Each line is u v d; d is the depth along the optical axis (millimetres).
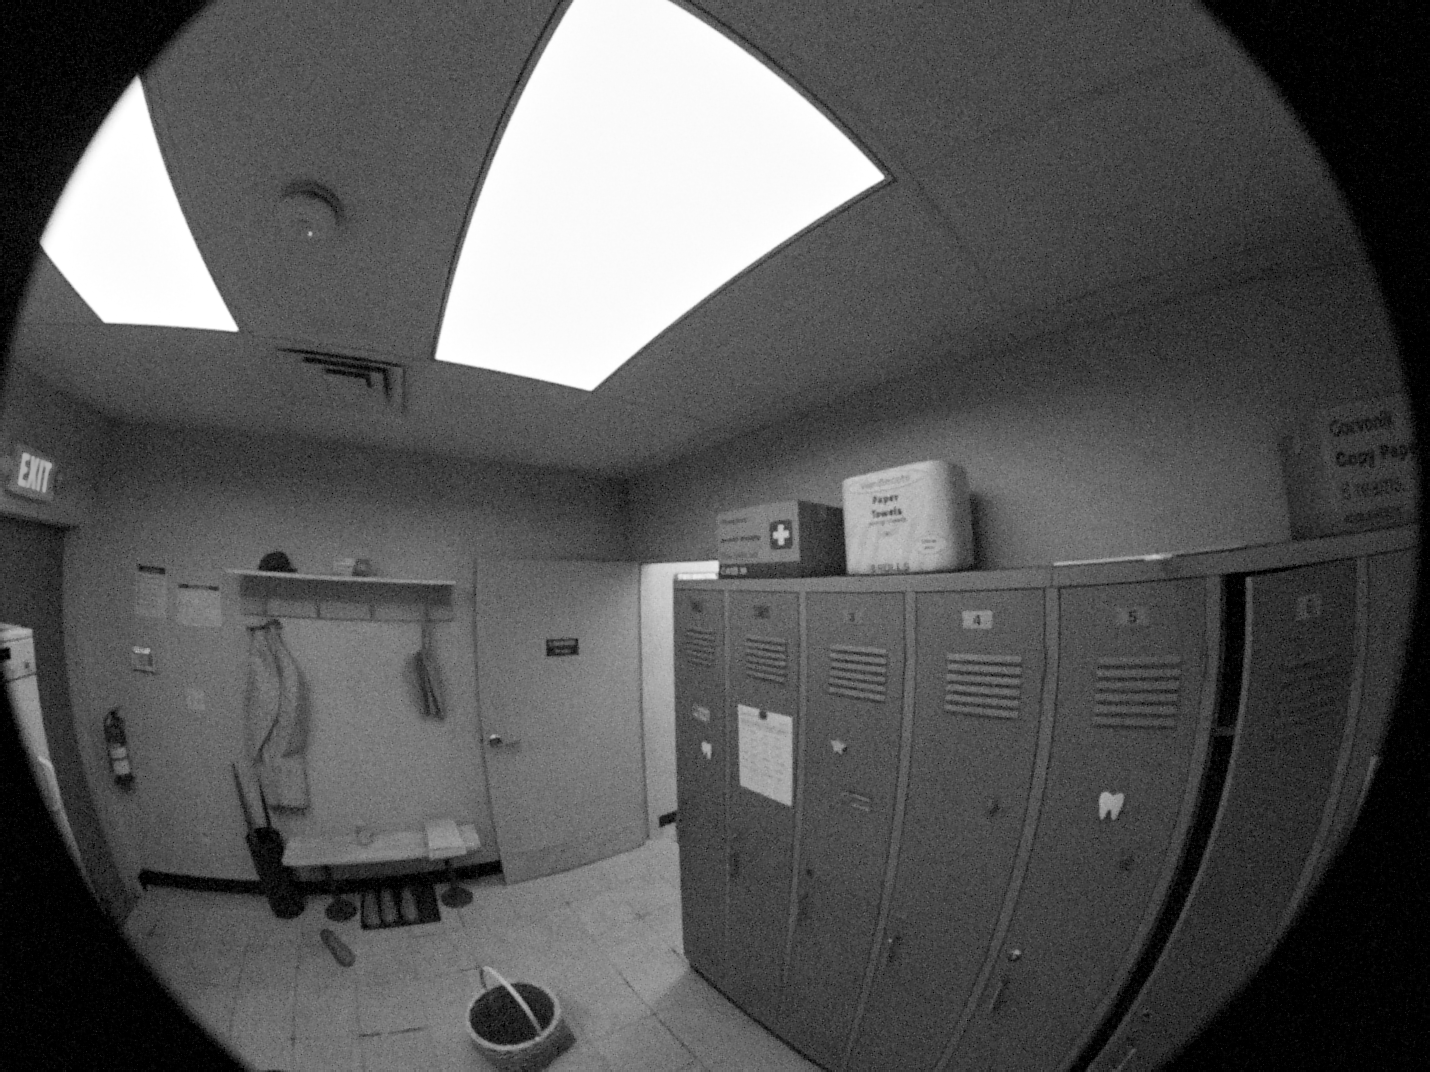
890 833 783
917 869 706
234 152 262
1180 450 653
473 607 2149
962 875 622
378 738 1687
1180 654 405
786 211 660
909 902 694
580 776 2234
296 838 1194
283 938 778
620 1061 753
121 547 860
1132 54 166
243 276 532
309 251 555
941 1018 504
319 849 1198
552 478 2540
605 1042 841
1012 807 587
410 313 867
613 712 2439
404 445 1897
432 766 1839
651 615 2759
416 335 970
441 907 1467
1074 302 769
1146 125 259
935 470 959
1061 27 188
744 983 1024
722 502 2080
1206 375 576
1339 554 177
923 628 814
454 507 2144
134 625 871
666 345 1167
